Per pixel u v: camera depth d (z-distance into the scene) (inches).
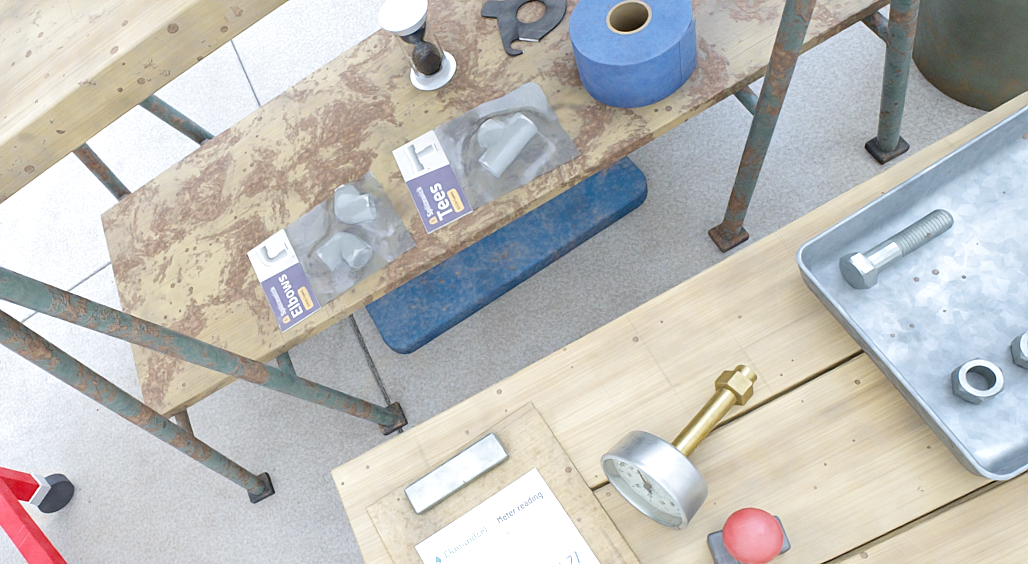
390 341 43.42
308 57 56.56
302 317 35.11
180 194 41.59
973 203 18.33
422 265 33.55
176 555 45.98
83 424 53.06
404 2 33.47
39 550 40.35
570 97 33.25
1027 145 18.20
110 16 17.19
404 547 21.65
